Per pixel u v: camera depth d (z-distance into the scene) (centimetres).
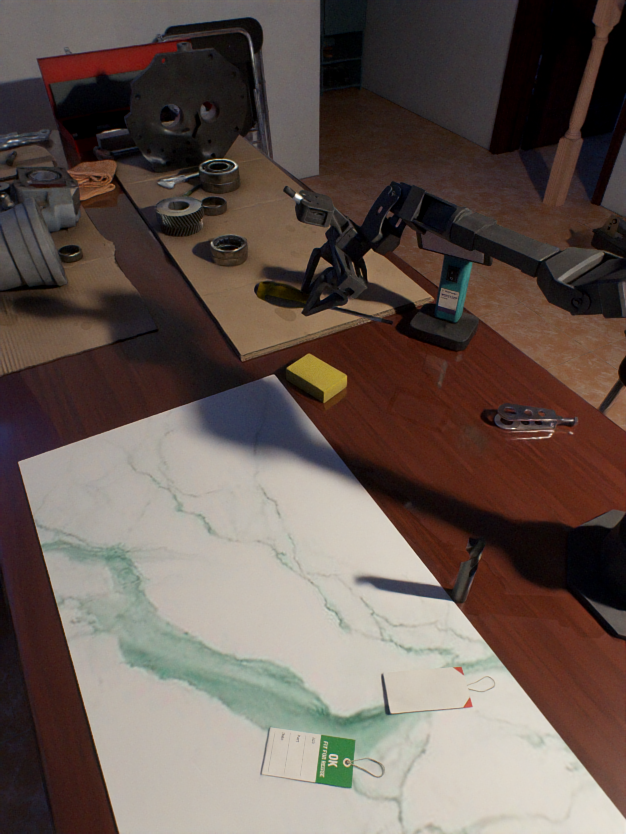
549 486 93.3
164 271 139.0
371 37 455.2
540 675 72.5
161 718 68.7
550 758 65.7
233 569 82.6
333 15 433.7
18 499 91.6
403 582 81.1
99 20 262.9
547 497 91.8
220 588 80.5
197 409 105.4
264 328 121.0
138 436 100.7
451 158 381.1
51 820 62.4
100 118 199.8
